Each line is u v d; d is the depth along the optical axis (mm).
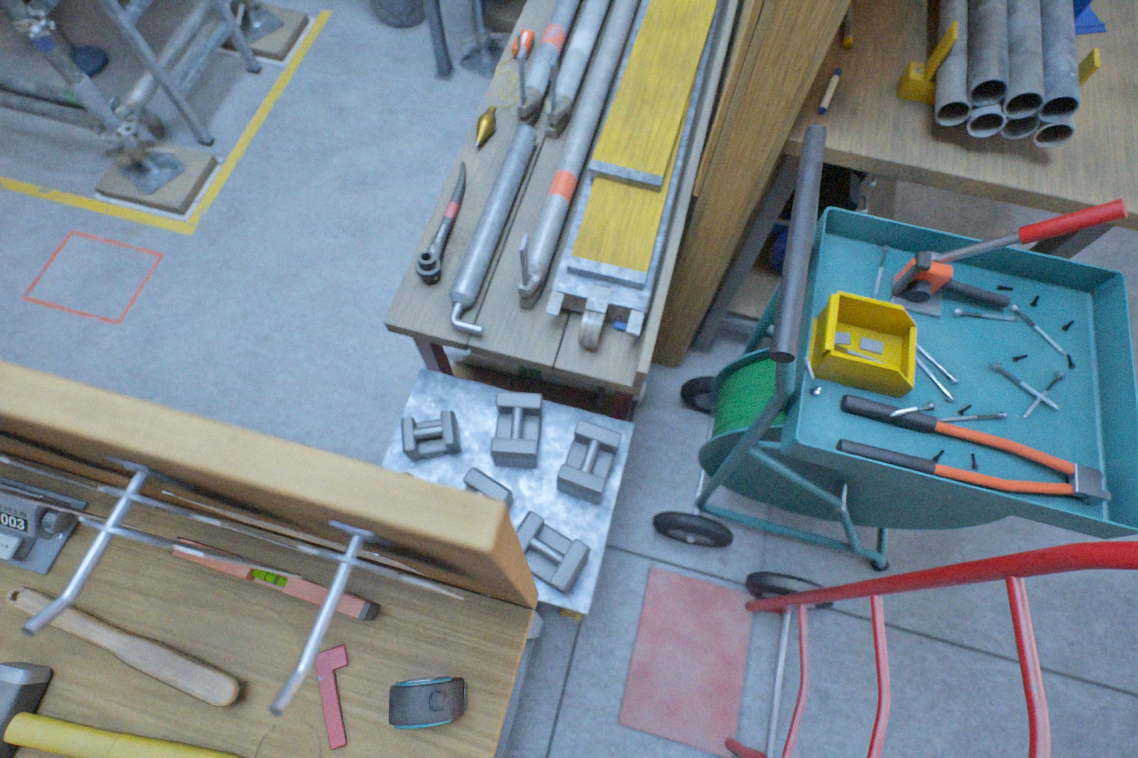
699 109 1340
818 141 765
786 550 1576
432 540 221
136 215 1954
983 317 933
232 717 623
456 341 1108
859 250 978
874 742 827
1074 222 770
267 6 2294
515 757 1385
